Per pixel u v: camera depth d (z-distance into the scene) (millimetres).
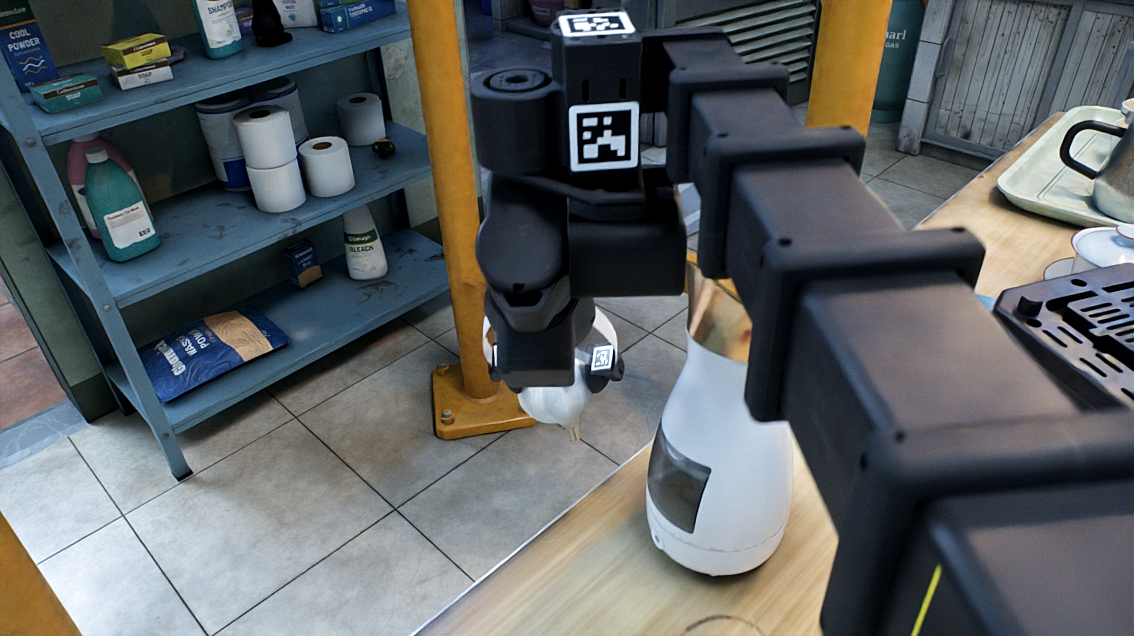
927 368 166
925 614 136
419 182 2282
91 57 1566
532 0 4055
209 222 1663
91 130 1310
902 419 154
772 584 572
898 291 189
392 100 2107
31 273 1644
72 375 1788
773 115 289
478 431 1771
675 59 348
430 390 1910
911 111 2786
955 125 2726
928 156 2849
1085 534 128
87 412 1847
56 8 1494
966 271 196
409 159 1878
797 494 638
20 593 996
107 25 1564
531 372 430
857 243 195
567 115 342
